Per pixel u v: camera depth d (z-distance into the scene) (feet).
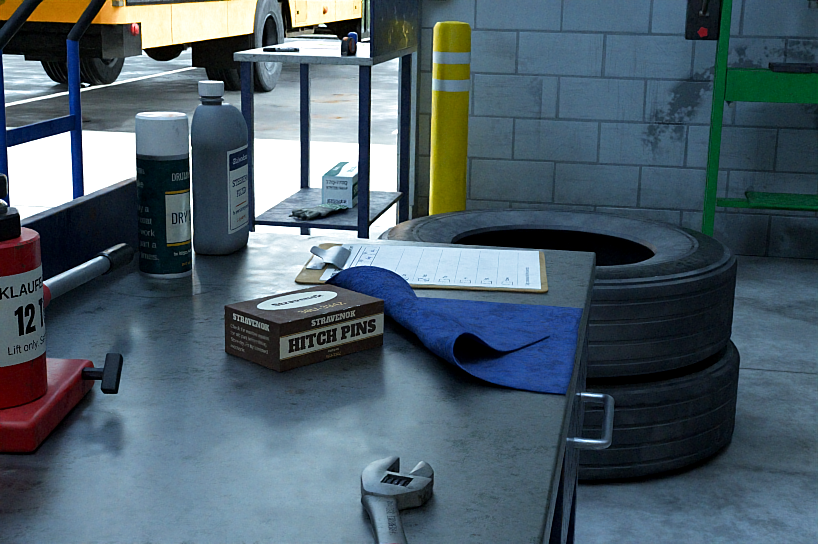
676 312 10.319
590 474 10.443
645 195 19.446
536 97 19.401
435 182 18.431
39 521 2.898
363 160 15.437
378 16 15.183
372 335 4.256
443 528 2.901
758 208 17.890
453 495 3.085
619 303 10.091
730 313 11.124
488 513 2.987
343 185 16.927
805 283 17.711
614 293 10.056
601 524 9.811
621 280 10.151
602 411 10.316
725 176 19.163
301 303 4.193
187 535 2.840
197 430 3.481
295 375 3.967
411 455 3.333
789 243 19.221
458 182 18.390
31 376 3.395
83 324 4.480
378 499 2.962
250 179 15.762
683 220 19.434
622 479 10.693
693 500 10.302
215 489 3.091
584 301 4.944
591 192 19.591
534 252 5.727
